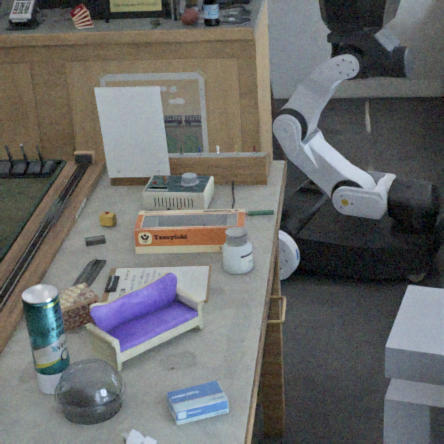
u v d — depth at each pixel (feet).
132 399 5.411
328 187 12.145
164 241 6.947
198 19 12.079
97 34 11.784
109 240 7.226
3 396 5.498
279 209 7.553
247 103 12.094
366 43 11.093
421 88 18.062
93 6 12.288
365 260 11.691
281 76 18.301
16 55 12.143
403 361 5.106
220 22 11.847
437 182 14.577
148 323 5.821
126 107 7.671
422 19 17.550
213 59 11.870
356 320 11.197
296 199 12.796
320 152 12.030
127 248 7.092
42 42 11.902
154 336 5.759
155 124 7.737
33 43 11.920
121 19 12.307
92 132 12.459
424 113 17.323
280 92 18.440
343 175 11.982
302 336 10.955
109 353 5.666
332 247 11.797
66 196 7.842
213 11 11.621
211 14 11.631
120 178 8.117
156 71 12.012
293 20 17.815
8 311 6.244
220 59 11.859
